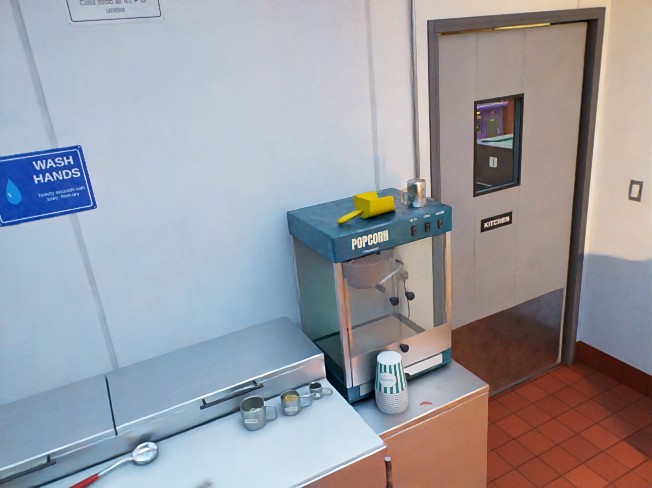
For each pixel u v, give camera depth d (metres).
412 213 1.879
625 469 2.510
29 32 1.554
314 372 1.902
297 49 1.946
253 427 1.680
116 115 1.725
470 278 2.748
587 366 3.301
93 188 1.755
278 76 1.941
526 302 3.014
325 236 1.765
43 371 1.845
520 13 2.366
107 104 1.704
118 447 1.627
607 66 2.723
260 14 1.849
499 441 2.760
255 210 2.048
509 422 2.889
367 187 2.259
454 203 2.552
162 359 1.954
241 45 1.849
